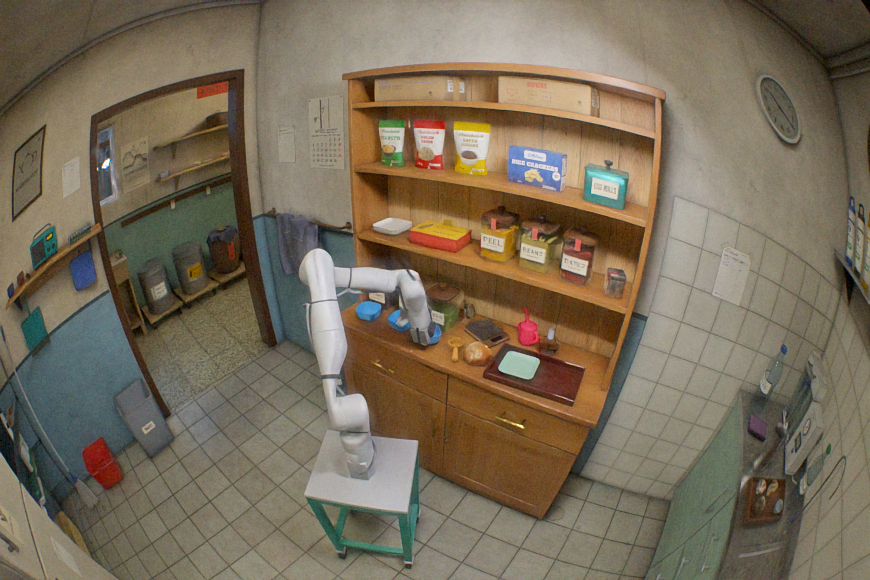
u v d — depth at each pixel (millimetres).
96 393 1401
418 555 1372
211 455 1775
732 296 944
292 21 1511
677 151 906
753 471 623
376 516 1569
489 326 1548
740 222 834
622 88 757
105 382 1476
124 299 2783
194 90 2718
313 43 1519
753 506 486
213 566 1105
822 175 363
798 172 512
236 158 2035
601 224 1189
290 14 1491
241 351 2684
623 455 1505
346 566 1292
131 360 1670
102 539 807
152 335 2791
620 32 799
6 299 541
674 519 1109
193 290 3235
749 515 466
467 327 1543
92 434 1333
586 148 1100
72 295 1182
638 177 1031
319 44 1504
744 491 575
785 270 722
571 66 990
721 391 1077
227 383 2352
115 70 903
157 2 723
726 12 354
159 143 2640
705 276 1004
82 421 1257
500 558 1333
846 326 317
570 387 1230
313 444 1962
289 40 1589
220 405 2155
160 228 3019
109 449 1395
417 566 1316
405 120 1452
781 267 736
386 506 1009
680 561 724
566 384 1246
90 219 1208
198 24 1253
